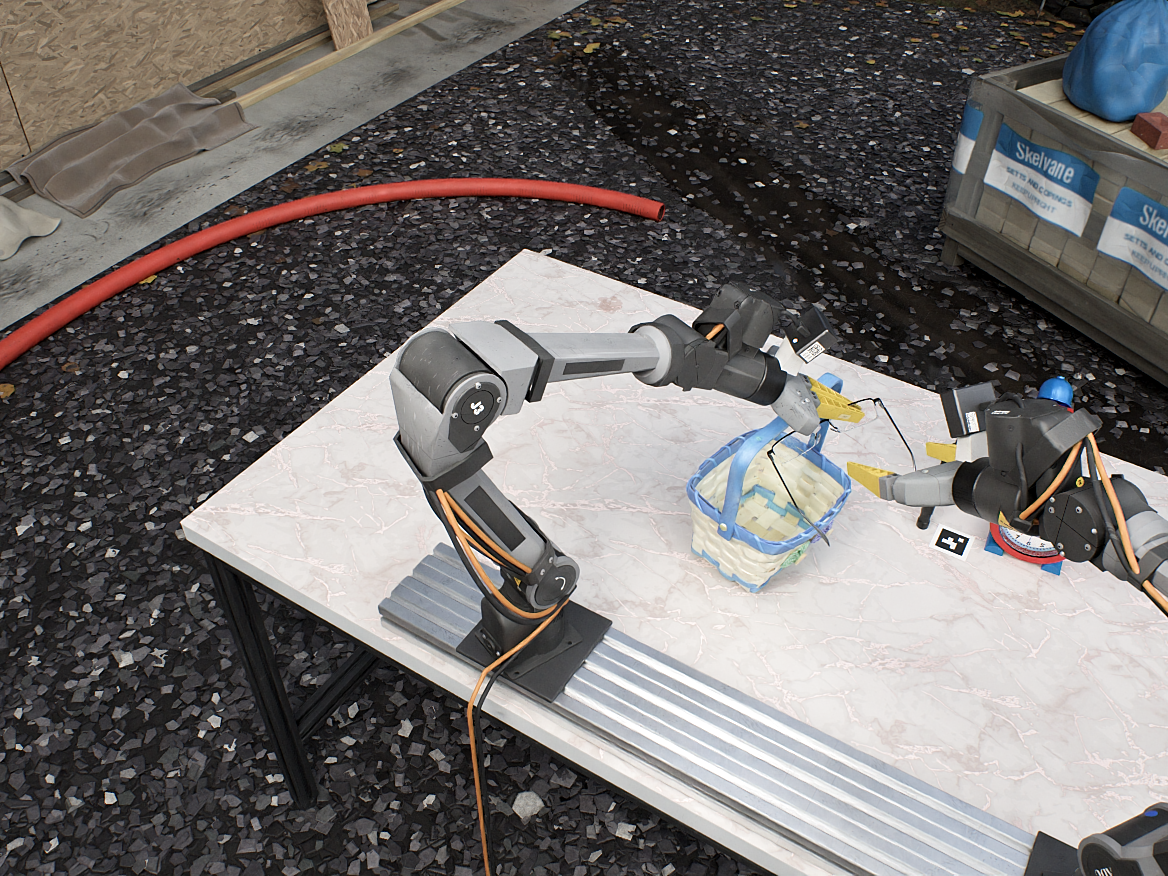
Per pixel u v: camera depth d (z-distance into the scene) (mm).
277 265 3157
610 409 1512
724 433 1475
